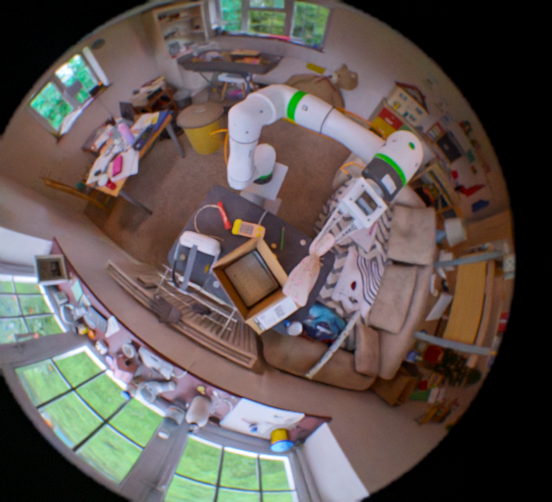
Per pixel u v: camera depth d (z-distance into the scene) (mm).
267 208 1604
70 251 698
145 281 825
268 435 450
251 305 780
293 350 827
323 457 265
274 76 1658
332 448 284
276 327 778
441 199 1490
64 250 642
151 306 774
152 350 513
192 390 490
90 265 785
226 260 610
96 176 990
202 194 1642
